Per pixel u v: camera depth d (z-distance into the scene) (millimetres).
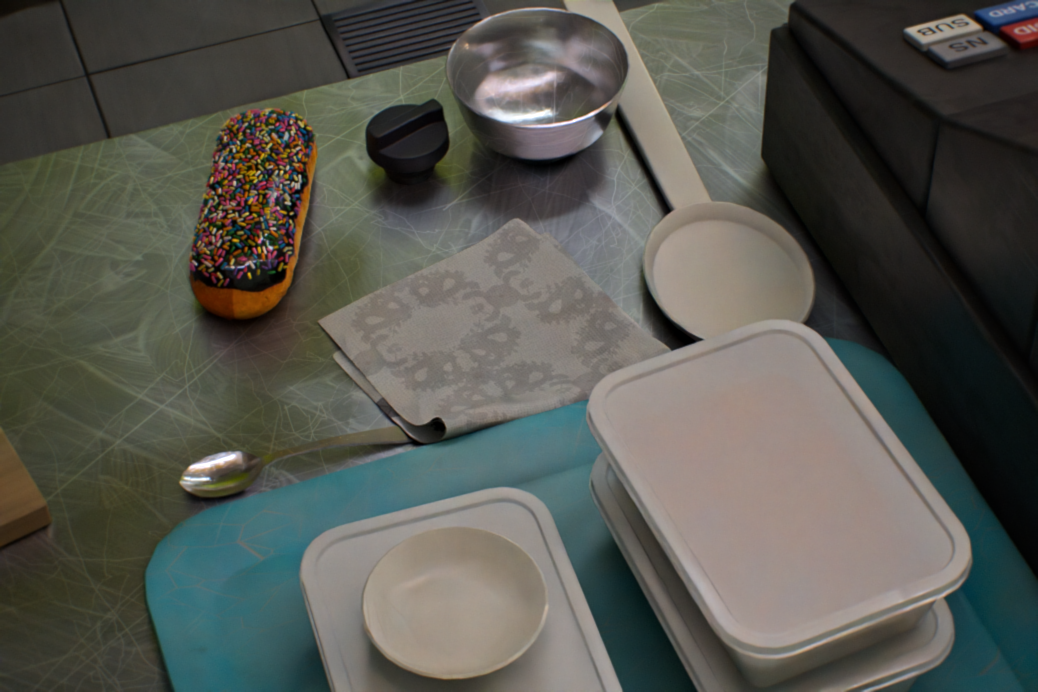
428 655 1010
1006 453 1105
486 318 1247
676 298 1254
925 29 1176
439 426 1194
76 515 1161
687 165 1320
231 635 1097
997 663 1077
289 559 1129
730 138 1352
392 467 1148
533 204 1316
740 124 1361
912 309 1170
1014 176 1034
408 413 1198
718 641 1027
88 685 1088
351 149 1352
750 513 1009
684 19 1432
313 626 1042
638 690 1071
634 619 1099
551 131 1285
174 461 1185
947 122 1090
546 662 1021
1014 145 1028
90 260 1291
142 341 1246
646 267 1257
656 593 1044
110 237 1304
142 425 1203
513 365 1222
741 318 1242
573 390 1193
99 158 1351
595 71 1356
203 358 1236
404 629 1020
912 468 1023
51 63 2745
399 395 1210
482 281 1267
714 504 1013
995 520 1116
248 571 1124
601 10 1428
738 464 1029
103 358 1237
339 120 1371
